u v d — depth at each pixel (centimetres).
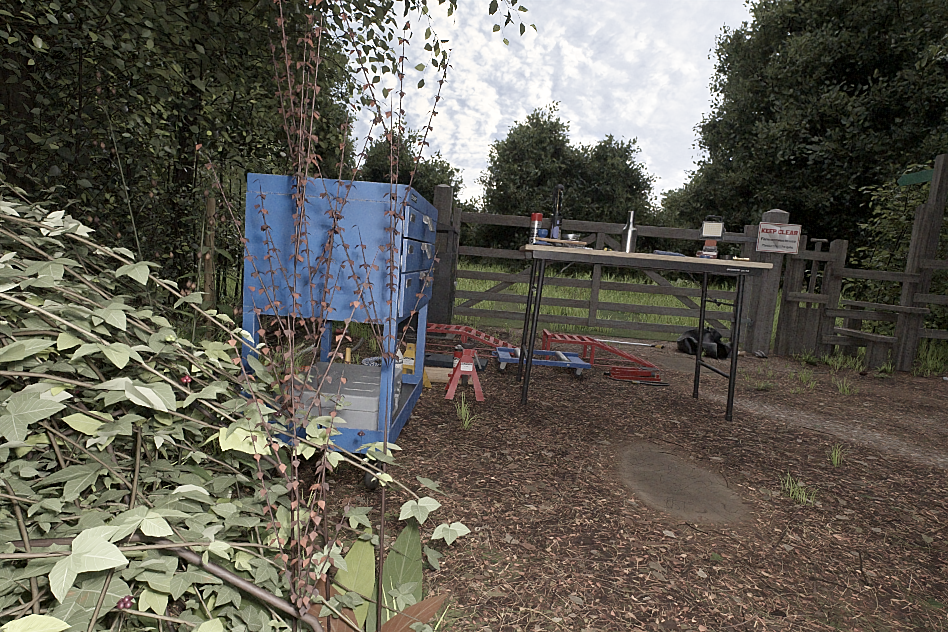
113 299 61.9
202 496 63.4
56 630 40.8
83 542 37.4
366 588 89.1
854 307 536.3
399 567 87.5
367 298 142.7
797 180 1736.0
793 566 131.0
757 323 502.1
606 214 2028.8
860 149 1572.8
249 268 143.1
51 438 70.2
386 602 80.9
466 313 520.6
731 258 251.6
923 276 521.1
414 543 91.1
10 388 98.0
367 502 146.5
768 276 496.5
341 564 50.7
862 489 184.5
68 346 59.4
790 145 1661.6
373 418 152.9
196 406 92.5
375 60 524.6
